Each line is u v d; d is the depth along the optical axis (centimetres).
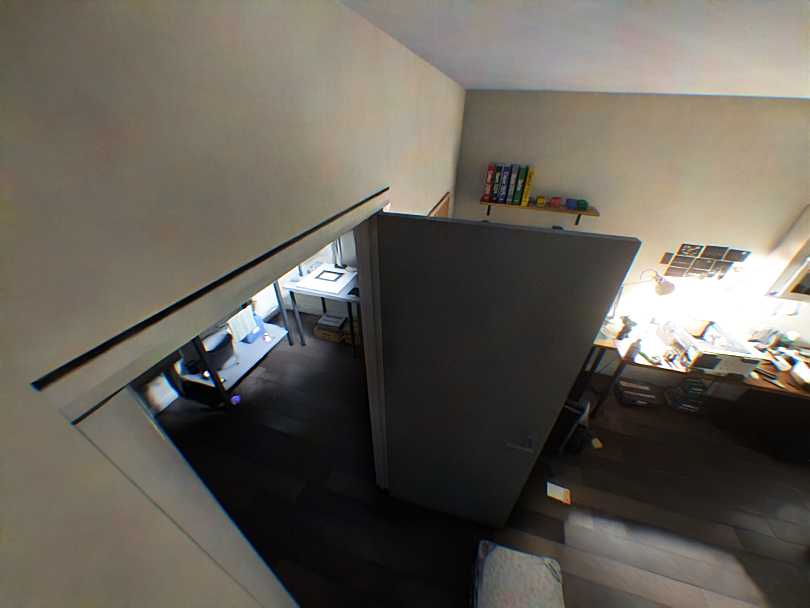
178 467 39.5
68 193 24.5
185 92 32.0
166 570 40.0
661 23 59.5
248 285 45.8
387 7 57.1
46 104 22.4
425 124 126.3
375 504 196.4
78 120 24.3
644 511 196.9
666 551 178.4
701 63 94.1
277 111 45.3
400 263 100.6
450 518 190.8
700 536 185.2
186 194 34.2
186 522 42.0
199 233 36.6
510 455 142.5
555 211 217.8
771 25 57.1
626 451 233.3
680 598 160.2
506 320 102.2
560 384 111.4
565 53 89.5
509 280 94.0
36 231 23.1
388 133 89.0
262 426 242.7
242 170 41.0
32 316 23.7
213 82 34.8
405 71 93.4
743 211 203.3
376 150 82.8
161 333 34.1
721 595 161.4
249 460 218.6
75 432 27.8
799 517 195.2
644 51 82.7
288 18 44.0
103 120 25.9
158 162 30.7
